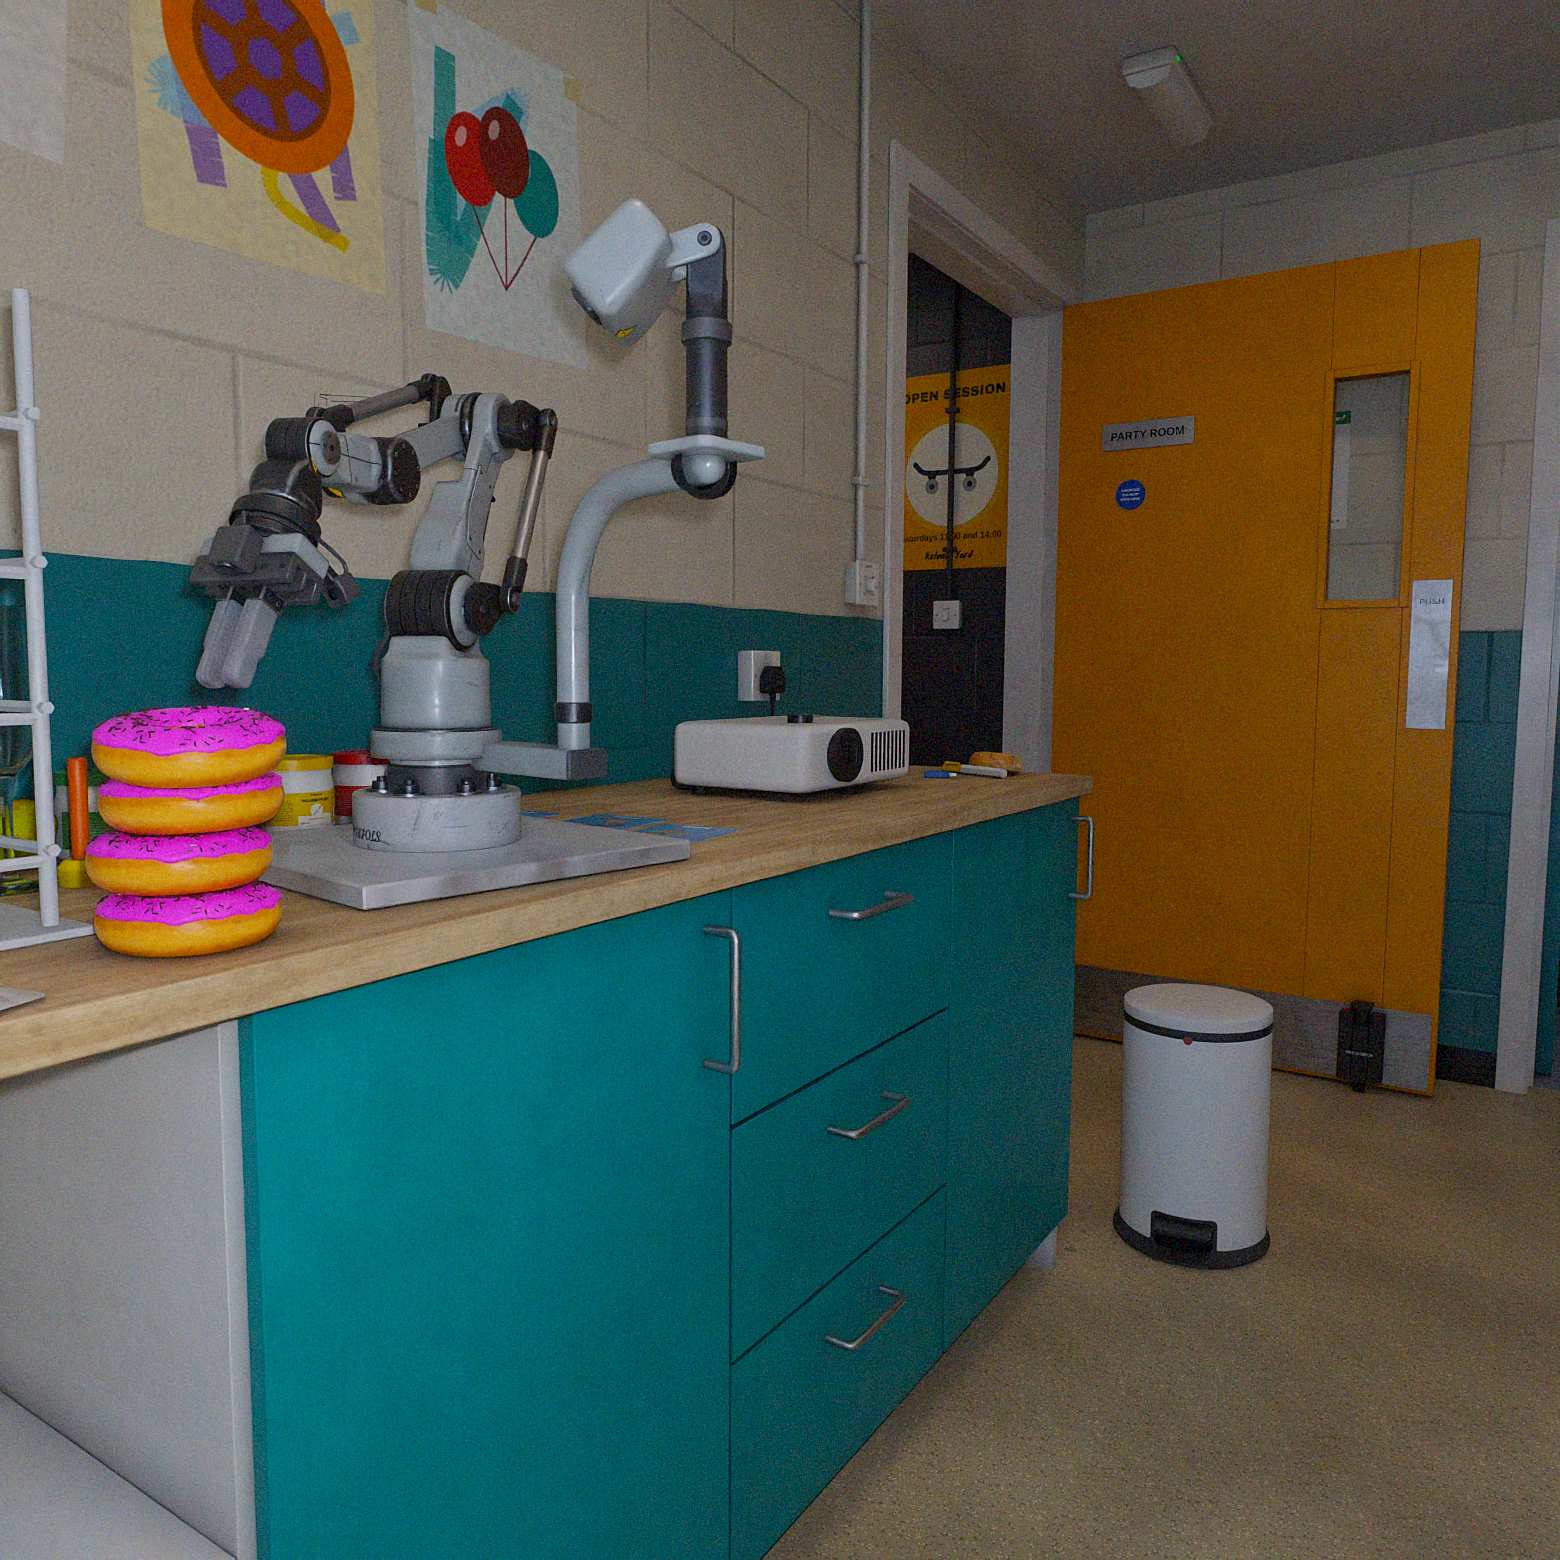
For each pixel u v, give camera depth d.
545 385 1.599
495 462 1.101
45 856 0.742
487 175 1.493
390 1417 0.810
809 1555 1.372
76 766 0.913
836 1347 1.345
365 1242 0.785
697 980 1.083
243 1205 0.729
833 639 2.277
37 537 0.727
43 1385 0.868
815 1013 1.266
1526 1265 2.053
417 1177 0.819
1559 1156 2.518
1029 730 3.375
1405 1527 1.422
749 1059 1.163
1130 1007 2.144
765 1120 1.193
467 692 1.008
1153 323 3.072
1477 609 2.881
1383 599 2.821
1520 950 2.867
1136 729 3.169
